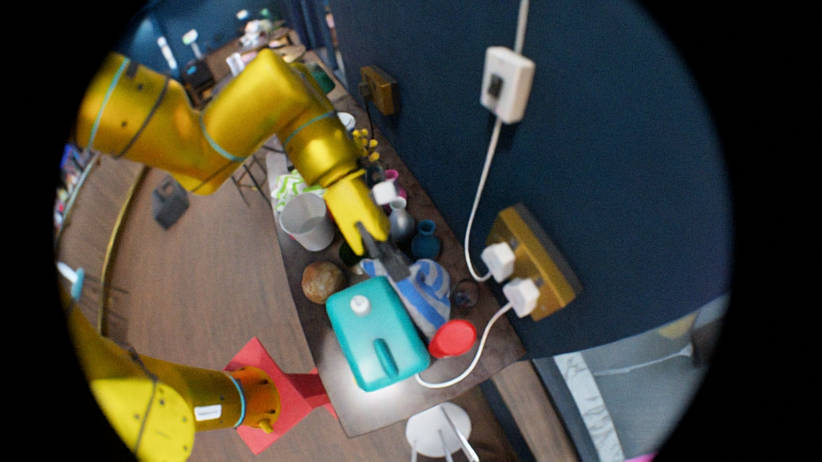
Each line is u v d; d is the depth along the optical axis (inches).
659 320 5.35
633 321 6.84
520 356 17.78
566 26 4.80
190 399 8.59
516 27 6.73
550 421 21.46
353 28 22.47
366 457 38.87
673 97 2.75
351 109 36.48
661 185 4.46
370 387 13.77
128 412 3.13
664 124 3.52
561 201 9.60
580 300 10.27
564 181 8.95
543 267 10.58
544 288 10.64
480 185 14.49
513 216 12.09
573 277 10.13
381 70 21.59
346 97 38.79
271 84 8.34
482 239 18.99
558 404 21.70
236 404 12.34
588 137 6.75
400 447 39.88
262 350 19.54
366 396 17.39
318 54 79.48
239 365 18.75
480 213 17.61
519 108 8.94
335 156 12.61
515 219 11.99
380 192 12.89
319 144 12.36
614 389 13.02
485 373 17.49
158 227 77.33
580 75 5.64
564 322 12.08
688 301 3.89
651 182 4.83
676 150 3.45
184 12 75.66
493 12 7.12
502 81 8.17
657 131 3.88
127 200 80.82
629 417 10.57
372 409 16.80
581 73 5.55
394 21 14.46
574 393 19.46
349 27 23.40
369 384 13.82
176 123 6.94
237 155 10.42
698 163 2.76
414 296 16.28
